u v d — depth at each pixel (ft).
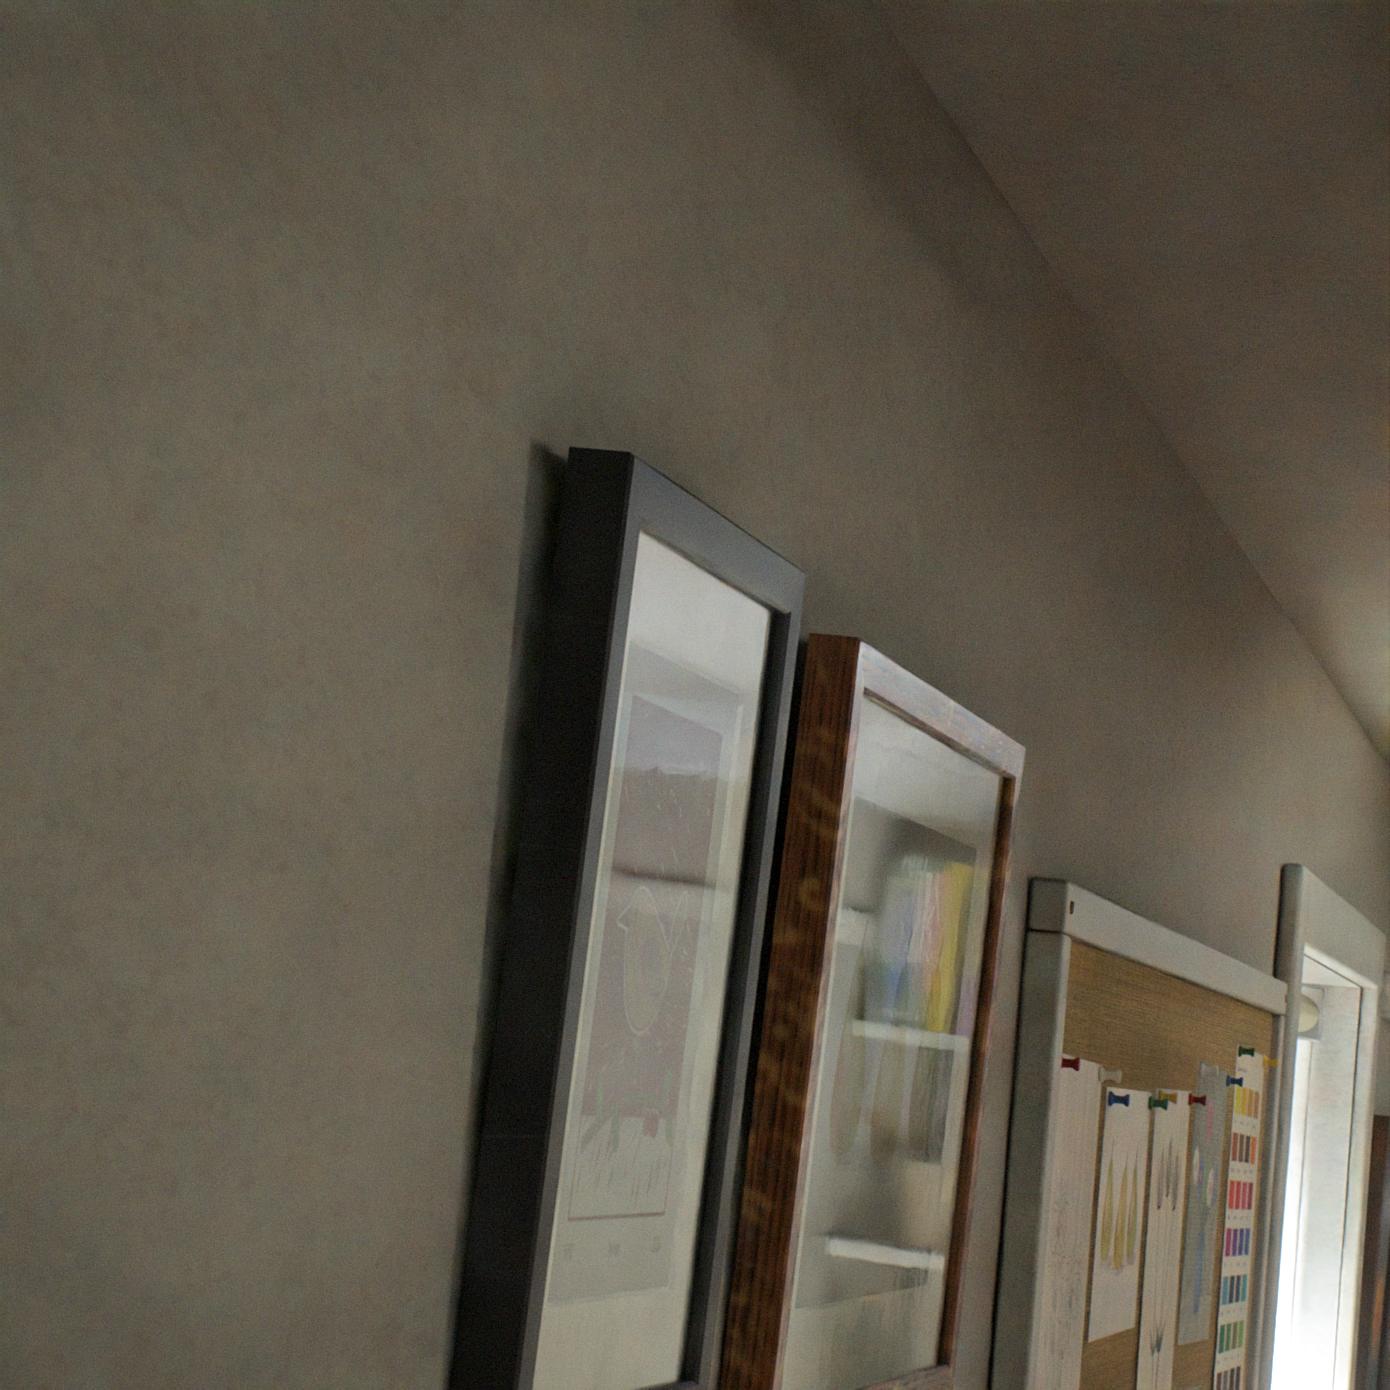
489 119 3.515
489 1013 3.694
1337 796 12.832
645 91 4.019
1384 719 13.322
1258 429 7.932
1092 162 5.809
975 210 5.859
